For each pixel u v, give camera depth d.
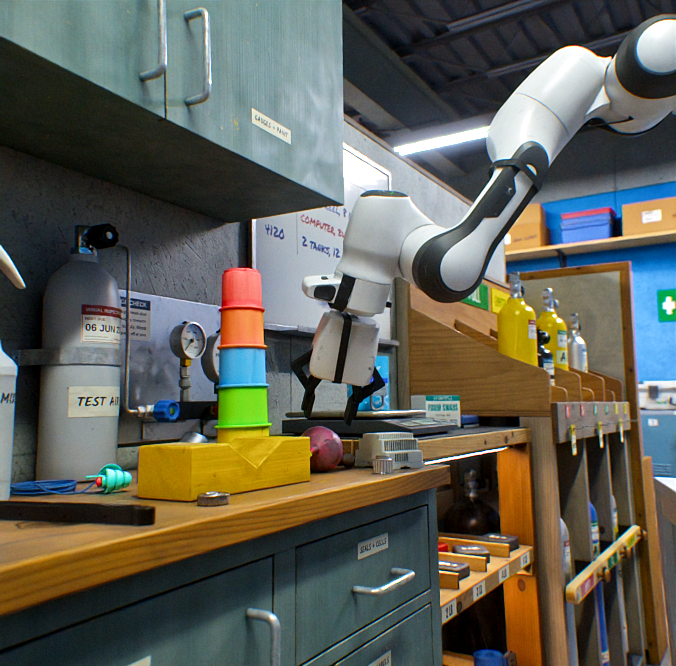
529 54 4.688
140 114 0.975
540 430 1.995
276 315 1.663
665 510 1.126
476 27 4.328
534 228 4.962
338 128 1.396
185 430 1.388
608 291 3.088
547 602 1.956
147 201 1.346
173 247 1.397
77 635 0.600
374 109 4.286
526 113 1.033
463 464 2.688
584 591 2.021
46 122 1.008
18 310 1.103
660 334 4.766
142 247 1.327
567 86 1.030
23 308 1.111
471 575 1.600
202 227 1.475
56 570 0.552
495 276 3.170
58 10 0.845
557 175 5.184
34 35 0.814
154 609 0.672
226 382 1.207
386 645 1.061
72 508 0.702
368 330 1.075
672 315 4.738
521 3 3.557
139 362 1.296
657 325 4.779
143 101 0.946
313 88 1.323
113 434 1.100
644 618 2.936
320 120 1.338
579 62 1.036
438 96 5.081
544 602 1.960
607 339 3.075
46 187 1.161
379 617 1.057
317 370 1.081
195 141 1.070
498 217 0.993
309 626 0.890
